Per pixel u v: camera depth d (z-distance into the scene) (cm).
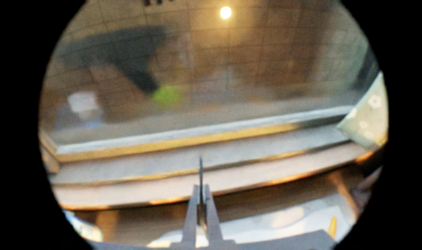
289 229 34.2
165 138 32.6
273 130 35.9
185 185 30.7
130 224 38.5
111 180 29.7
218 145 34.9
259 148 34.1
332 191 42.7
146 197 29.0
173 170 31.0
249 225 35.7
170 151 34.2
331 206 37.0
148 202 29.1
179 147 34.9
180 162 32.2
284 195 43.2
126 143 31.9
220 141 35.7
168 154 33.7
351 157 33.1
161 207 42.0
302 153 34.7
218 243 6.8
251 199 43.0
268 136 36.3
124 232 37.0
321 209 36.7
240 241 33.2
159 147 33.5
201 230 35.3
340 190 42.6
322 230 5.4
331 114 36.2
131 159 32.9
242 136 35.6
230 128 34.1
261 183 30.9
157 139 32.5
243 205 41.9
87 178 29.6
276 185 45.6
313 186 44.4
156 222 39.2
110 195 29.1
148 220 39.5
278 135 36.4
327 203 37.7
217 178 31.5
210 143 35.4
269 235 33.7
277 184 50.3
